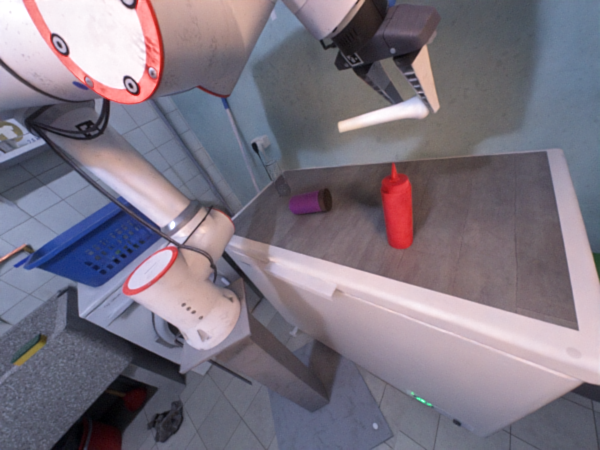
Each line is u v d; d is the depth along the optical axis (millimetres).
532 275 322
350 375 997
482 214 440
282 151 1195
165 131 1454
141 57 112
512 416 444
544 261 329
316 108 894
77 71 124
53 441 824
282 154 1212
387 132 797
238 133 1306
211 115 1334
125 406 1361
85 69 122
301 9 186
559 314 276
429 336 407
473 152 684
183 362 448
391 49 204
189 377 1340
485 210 444
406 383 739
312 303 710
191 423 1125
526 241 363
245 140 1315
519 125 578
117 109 1246
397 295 386
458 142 689
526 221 390
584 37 427
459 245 409
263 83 956
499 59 517
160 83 123
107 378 940
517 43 484
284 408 1001
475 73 558
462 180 539
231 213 1906
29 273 1065
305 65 797
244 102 1101
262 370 611
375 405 880
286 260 581
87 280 904
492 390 413
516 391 365
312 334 1120
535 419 695
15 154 861
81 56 117
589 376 243
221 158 1635
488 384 405
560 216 372
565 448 630
